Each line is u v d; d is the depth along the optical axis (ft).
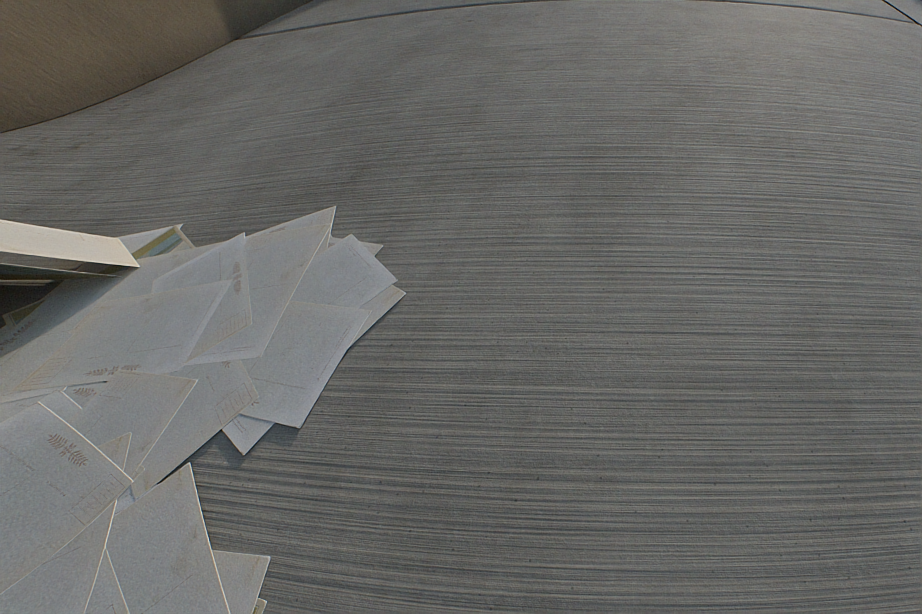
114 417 0.579
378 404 0.613
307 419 0.596
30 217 0.948
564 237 0.833
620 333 0.693
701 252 0.808
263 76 1.551
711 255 0.803
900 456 0.568
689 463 0.566
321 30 1.948
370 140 1.104
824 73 1.397
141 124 1.325
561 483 0.549
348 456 0.563
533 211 0.884
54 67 1.372
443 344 0.679
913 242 0.841
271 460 0.555
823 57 1.506
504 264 0.788
